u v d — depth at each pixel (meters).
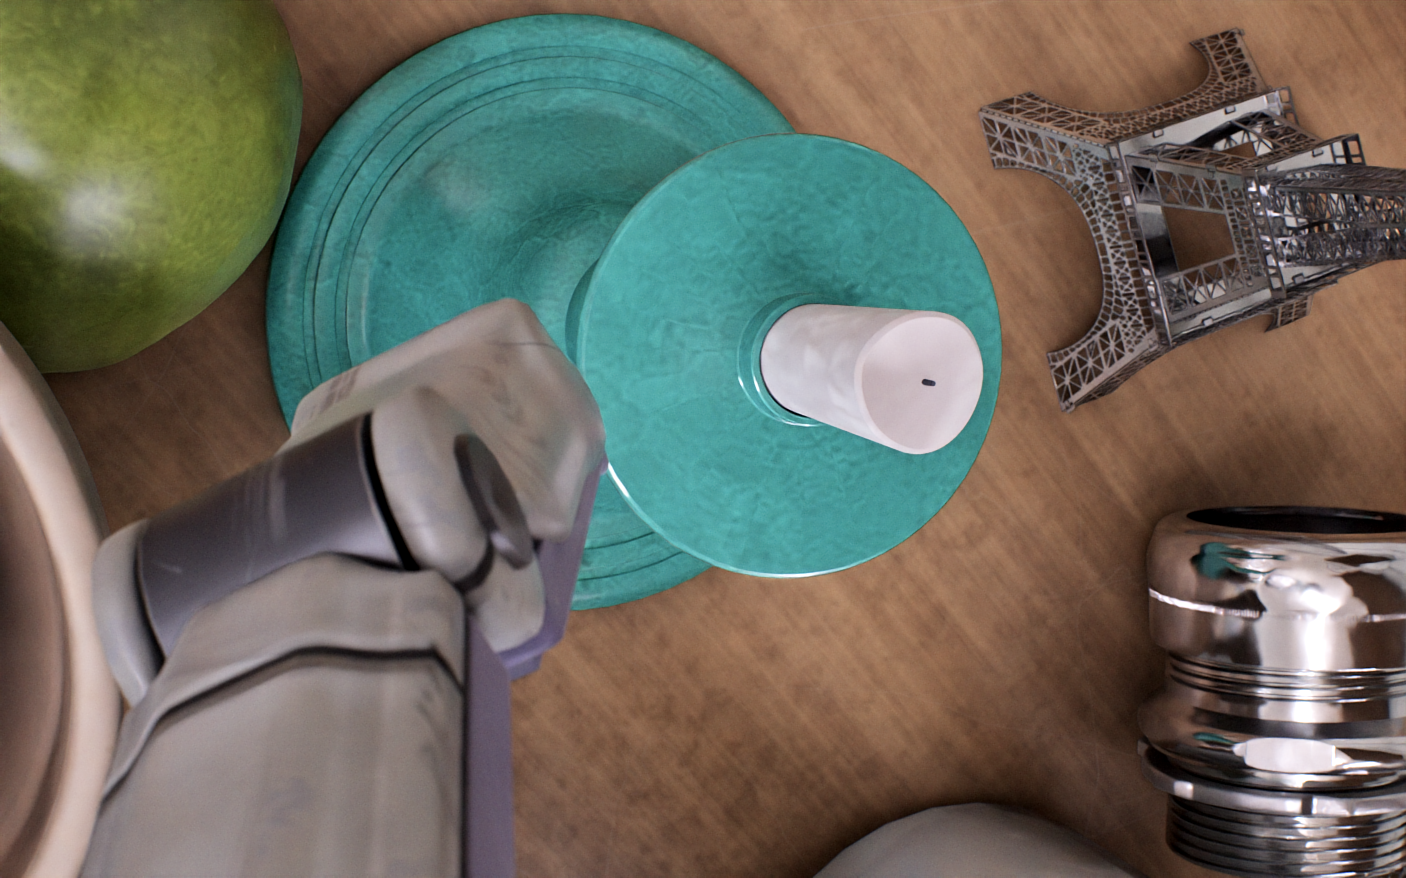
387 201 0.297
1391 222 0.269
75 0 0.222
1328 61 0.357
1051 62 0.339
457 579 0.073
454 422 0.078
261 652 0.066
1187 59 0.347
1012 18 0.336
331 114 0.302
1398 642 0.304
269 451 0.304
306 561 0.071
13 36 0.218
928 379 0.170
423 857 0.055
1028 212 0.340
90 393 0.294
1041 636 0.350
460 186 0.295
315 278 0.295
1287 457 0.363
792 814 0.338
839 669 0.338
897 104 0.331
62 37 0.220
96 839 0.064
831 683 0.338
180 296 0.245
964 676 0.346
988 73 0.335
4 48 0.218
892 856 0.324
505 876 0.060
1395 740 0.305
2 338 0.200
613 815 0.328
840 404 0.174
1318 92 0.357
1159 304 0.319
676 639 0.328
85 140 0.222
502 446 0.089
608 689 0.325
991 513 0.344
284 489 0.075
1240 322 0.356
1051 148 0.340
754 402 0.201
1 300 0.231
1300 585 0.304
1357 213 0.276
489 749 0.065
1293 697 0.310
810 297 0.197
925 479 0.208
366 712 0.062
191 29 0.231
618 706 0.326
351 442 0.075
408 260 0.294
